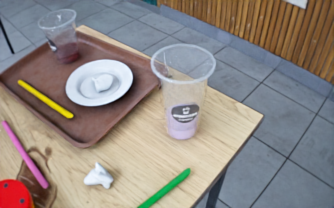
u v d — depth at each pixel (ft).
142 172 1.471
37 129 1.693
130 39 6.666
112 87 1.918
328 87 4.900
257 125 1.692
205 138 1.625
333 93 4.904
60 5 8.394
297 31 4.776
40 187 1.393
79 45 2.354
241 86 5.376
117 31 6.967
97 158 1.538
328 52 4.560
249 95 5.193
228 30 6.042
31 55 2.210
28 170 1.469
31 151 1.568
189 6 6.490
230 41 6.189
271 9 4.928
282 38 5.118
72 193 1.376
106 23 7.303
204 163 1.503
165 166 1.496
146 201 1.311
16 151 1.566
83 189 1.395
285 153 4.225
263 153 4.249
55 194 1.366
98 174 1.348
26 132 1.675
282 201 3.635
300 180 3.854
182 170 1.475
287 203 3.605
